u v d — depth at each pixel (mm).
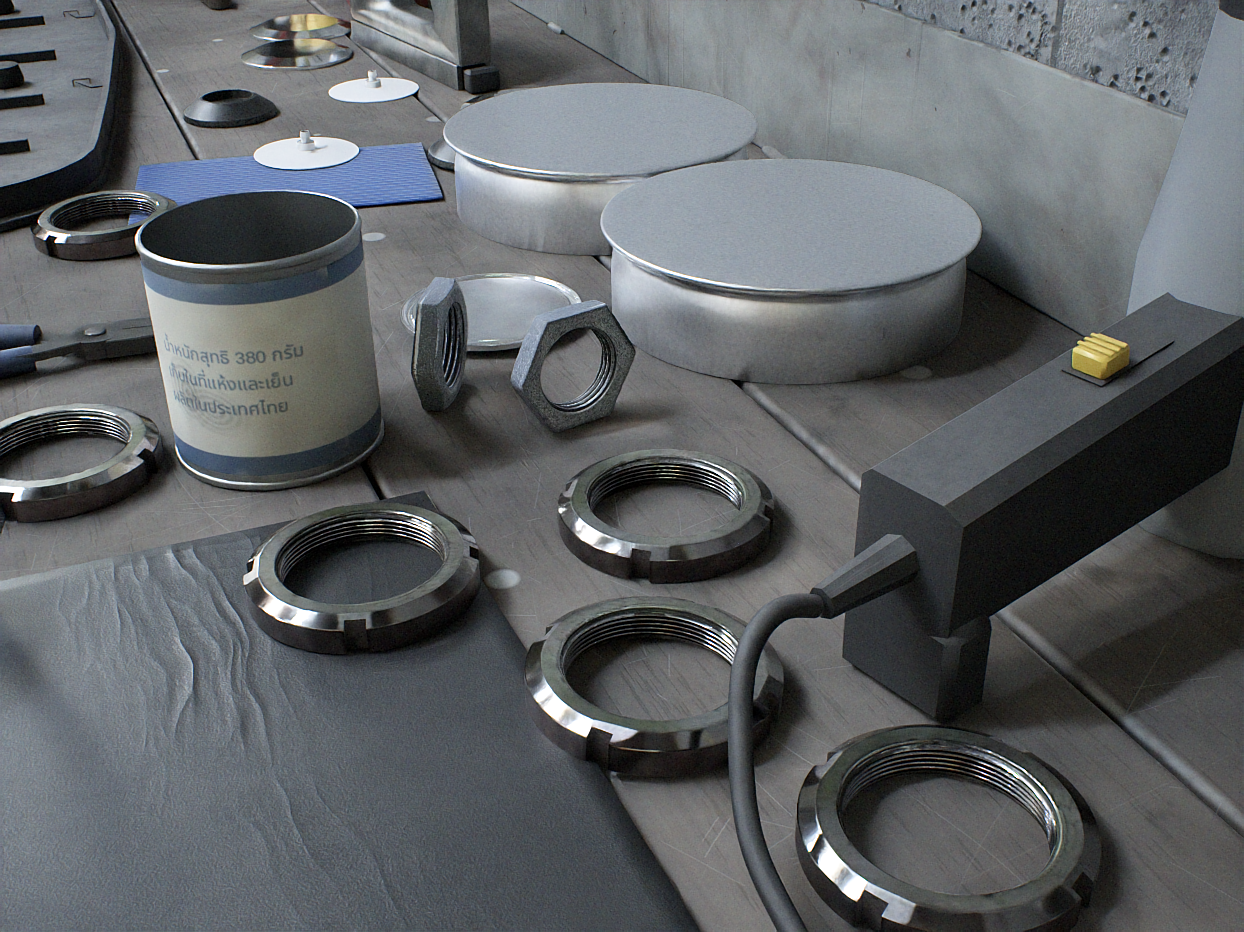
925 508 356
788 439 520
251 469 489
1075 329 594
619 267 592
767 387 556
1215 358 399
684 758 360
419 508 454
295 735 376
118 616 424
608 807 351
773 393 552
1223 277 408
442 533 441
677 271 550
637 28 944
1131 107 538
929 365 571
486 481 497
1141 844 342
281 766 366
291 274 460
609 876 331
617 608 409
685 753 359
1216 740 374
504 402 549
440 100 919
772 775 365
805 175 647
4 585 439
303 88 950
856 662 397
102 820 350
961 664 370
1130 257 555
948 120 646
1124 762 367
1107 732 378
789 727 381
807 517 473
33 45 1044
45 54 1003
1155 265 430
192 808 353
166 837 345
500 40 1058
